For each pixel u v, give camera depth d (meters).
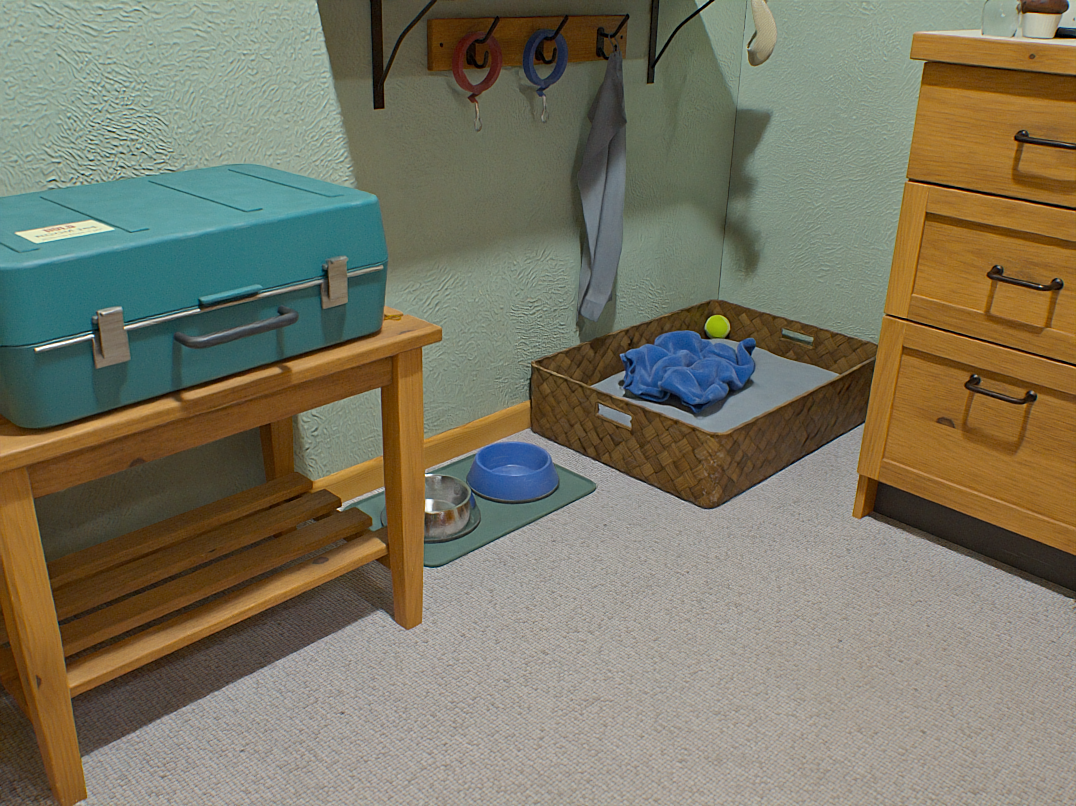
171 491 1.714
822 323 2.548
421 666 1.529
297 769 1.325
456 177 1.961
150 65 1.471
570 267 2.280
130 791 1.279
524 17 1.935
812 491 2.075
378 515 1.931
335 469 1.961
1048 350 1.611
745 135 2.559
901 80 2.238
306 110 1.681
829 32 2.326
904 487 1.862
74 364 1.080
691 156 2.479
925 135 1.659
